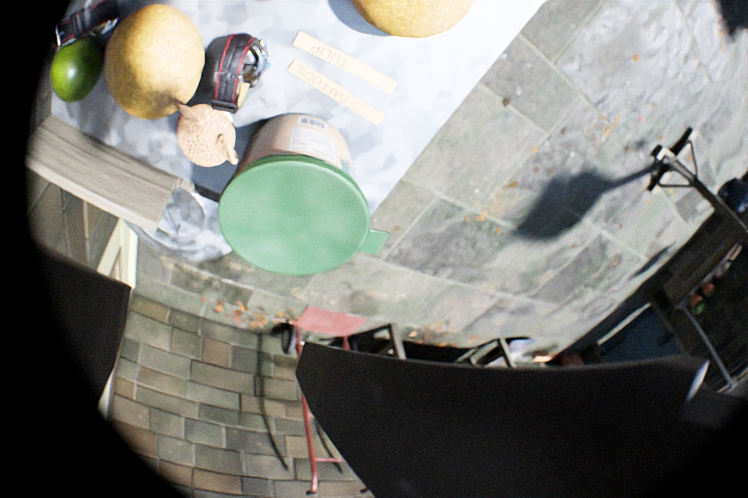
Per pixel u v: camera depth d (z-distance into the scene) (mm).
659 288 3539
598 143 1720
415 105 414
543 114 1523
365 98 393
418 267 1966
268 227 319
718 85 1693
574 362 3878
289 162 283
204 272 1626
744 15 1376
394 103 406
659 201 2262
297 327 2056
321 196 313
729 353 2432
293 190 301
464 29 368
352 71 366
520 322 2795
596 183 1913
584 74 1437
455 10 294
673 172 2095
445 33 366
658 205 2292
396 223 1715
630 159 1870
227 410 1479
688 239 2934
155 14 230
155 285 1597
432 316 2350
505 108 1459
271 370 1903
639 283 3154
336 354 65
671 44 1425
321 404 62
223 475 1119
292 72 349
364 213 335
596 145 1725
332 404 60
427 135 443
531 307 2664
